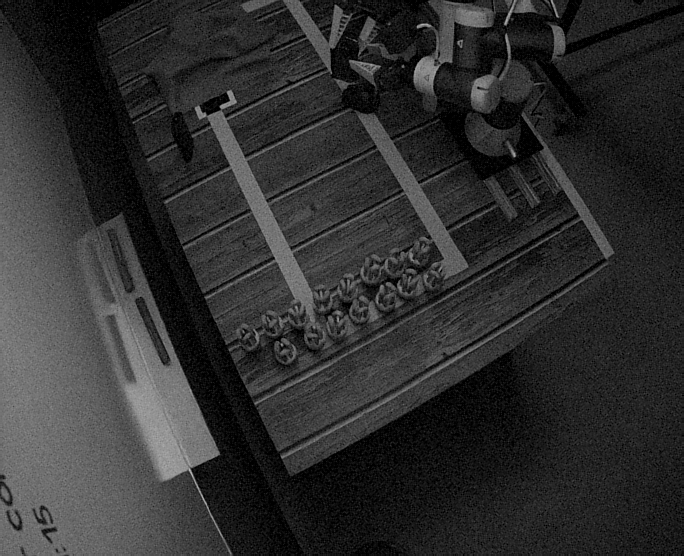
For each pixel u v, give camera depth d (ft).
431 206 4.136
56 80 4.327
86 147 4.646
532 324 3.892
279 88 4.422
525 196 4.143
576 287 3.967
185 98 4.394
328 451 3.656
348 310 3.921
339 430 3.695
